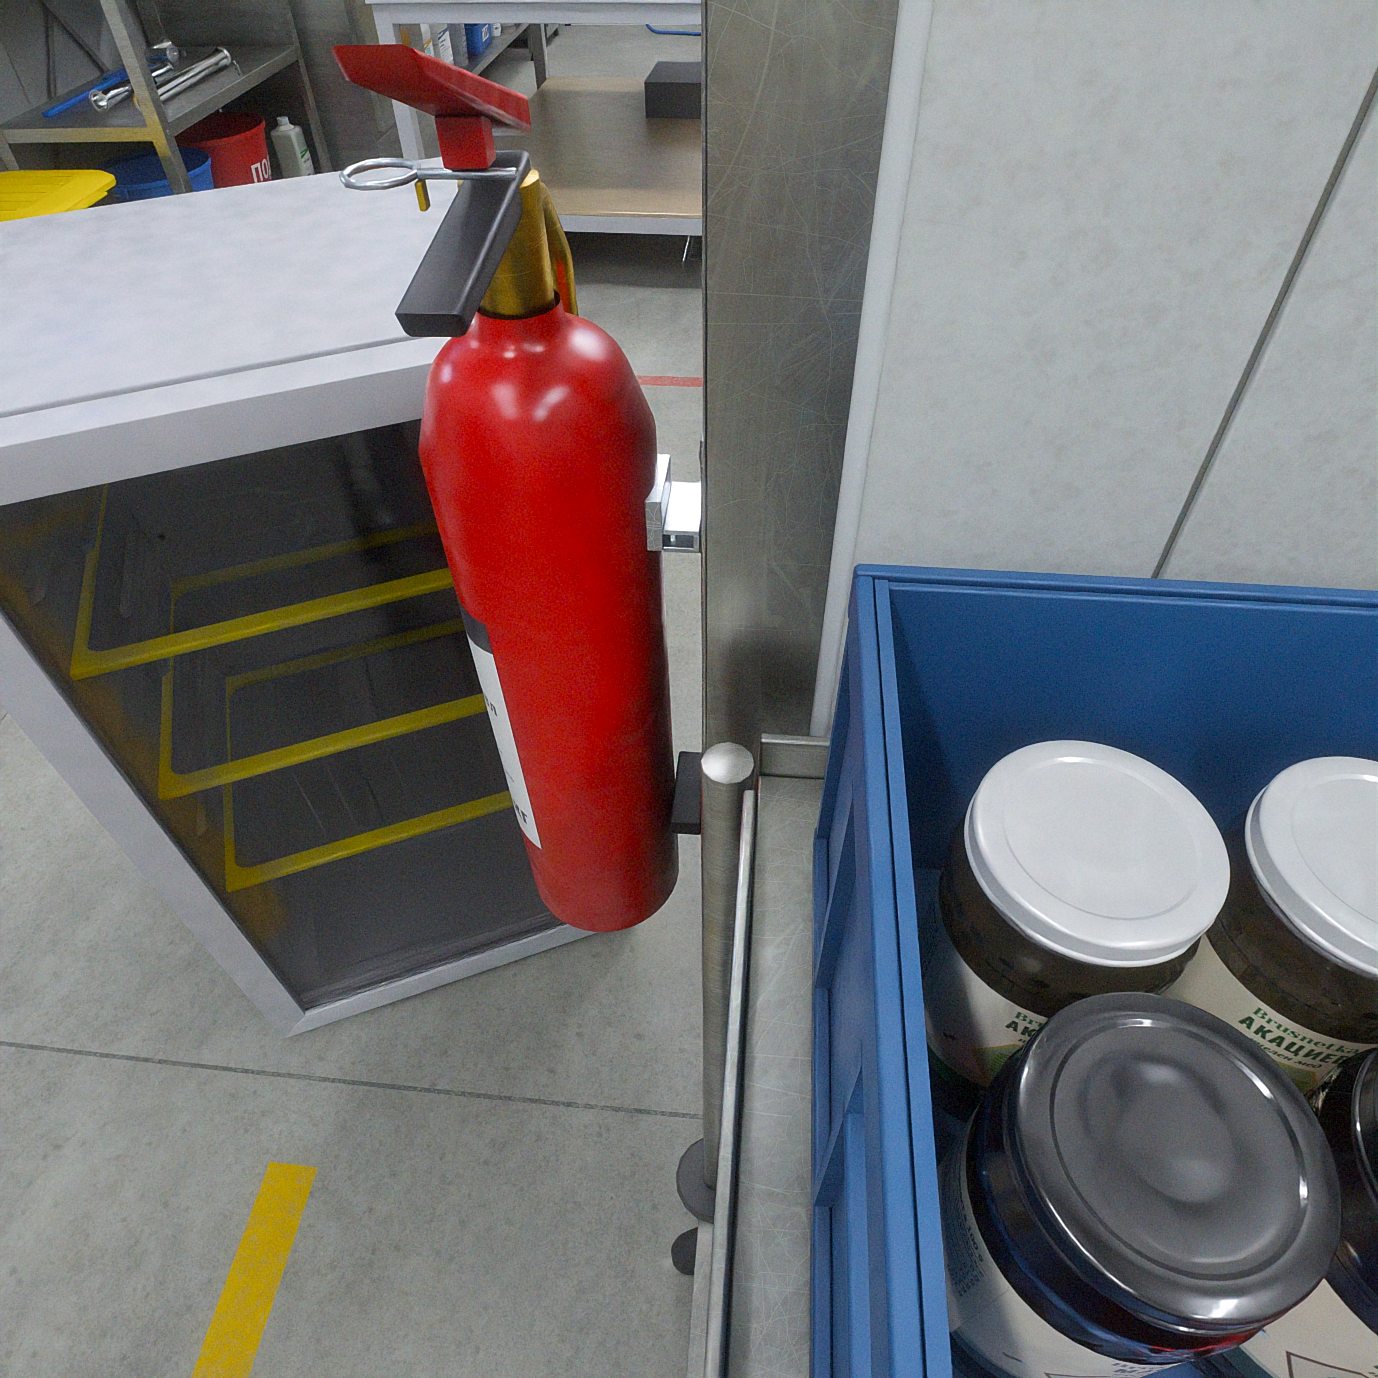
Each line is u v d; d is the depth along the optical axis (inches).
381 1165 41.55
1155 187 10.92
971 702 12.42
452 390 14.69
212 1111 43.25
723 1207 11.44
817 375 12.93
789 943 15.01
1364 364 12.22
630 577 17.17
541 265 14.04
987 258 11.73
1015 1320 8.41
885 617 10.60
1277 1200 7.14
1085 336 12.34
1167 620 11.05
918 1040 7.19
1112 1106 7.67
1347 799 9.83
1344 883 9.12
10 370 24.73
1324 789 9.93
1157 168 10.76
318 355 25.20
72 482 23.22
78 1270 38.60
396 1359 36.42
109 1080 44.28
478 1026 46.06
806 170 10.99
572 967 48.22
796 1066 13.62
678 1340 36.80
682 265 111.21
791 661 17.15
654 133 118.65
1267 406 12.80
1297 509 13.96
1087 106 10.37
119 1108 43.35
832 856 14.45
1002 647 11.63
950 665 11.95
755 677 17.56
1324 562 14.62
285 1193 40.73
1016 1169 7.57
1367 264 11.29
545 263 14.14
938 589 11.09
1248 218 11.06
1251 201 10.91
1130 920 8.85
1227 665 11.49
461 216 12.36
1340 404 12.66
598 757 20.12
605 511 15.73
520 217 13.20
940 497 14.45
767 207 11.34
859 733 9.70
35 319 26.94
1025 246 11.57
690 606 67.87
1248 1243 6.94
